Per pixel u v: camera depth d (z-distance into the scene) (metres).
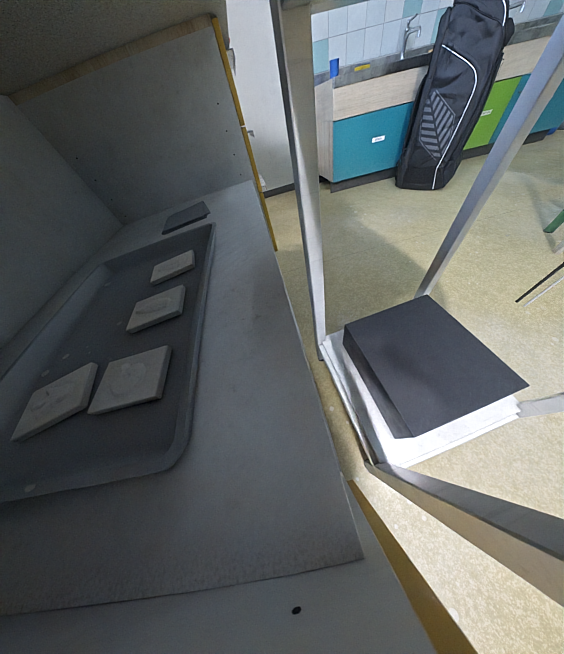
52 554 0.111
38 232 0.404
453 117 0.961
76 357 0.234
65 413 0.169
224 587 0.091
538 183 1.079
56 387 0.190
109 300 0.313
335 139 1.265
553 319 0.551
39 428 0.166
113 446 0.148
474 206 0.298
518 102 0.207
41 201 0.424
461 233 0.340
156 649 0.062
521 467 0.373
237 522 0.106
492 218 0.944
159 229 0.522
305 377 0.157
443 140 1.052
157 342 0.217
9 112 0.393
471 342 0.337
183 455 0.137
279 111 1.385
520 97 0.204
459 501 0.119
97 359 0.222
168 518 0.114
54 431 0.169
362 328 0.410
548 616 0.258
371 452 0.358
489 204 1.034
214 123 0.524
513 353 0.519
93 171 0.543
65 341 0.265
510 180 1.171
